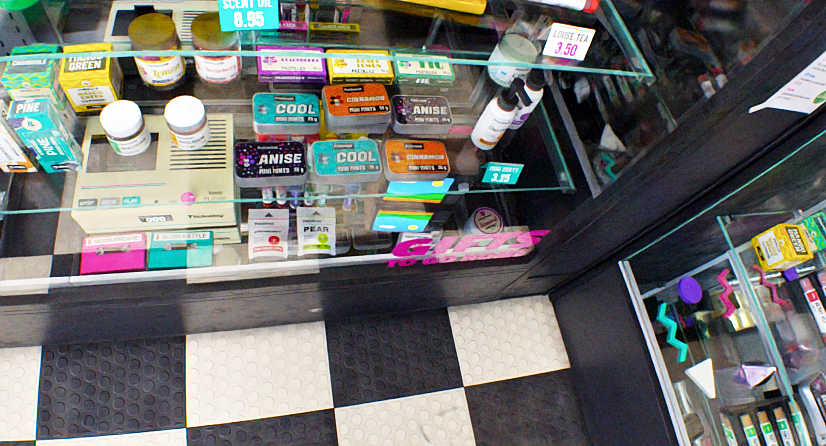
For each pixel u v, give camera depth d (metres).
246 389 0.919
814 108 0.510
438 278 0.868
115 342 0.898
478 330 1.089
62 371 0.848
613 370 0.949
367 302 0.938
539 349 1.102
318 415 0.927
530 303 1.153
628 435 0.905
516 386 1.048
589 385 1.028
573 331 1.081
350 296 0.877
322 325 1.012
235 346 0.951
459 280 0.905
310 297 0.839
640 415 0.872
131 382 0.872
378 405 0.963
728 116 0.490
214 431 0.870
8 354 0.833
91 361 0.870
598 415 0.999
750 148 0.590
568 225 0.749
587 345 1.032
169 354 0.913
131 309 0.738
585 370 1.041
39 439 0.783
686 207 0.763
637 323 0.873
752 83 0.435
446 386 1.013
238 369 0.932
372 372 0.991
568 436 1.020
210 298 0.751
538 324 1.131
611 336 0.952
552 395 1.057
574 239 0.793
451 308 1.099
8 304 0.638
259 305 0.831
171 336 0.930
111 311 0.731
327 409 0.937
